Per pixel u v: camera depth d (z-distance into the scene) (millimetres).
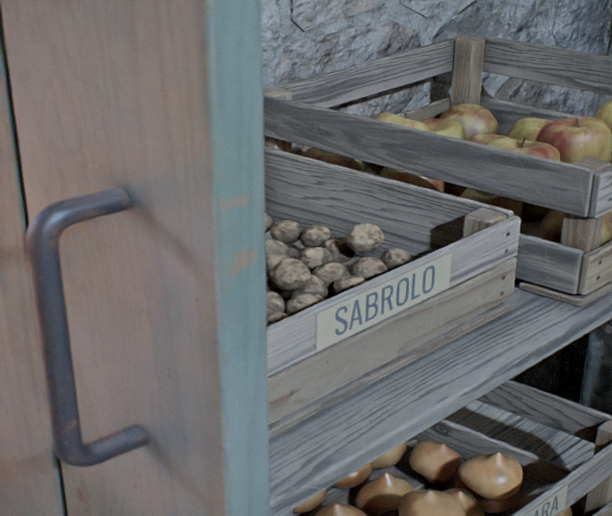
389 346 933
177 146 454
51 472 648
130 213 495
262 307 490
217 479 525
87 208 480
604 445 1333
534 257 1070
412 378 949
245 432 514
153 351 523
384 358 934
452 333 1002
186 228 470
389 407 908
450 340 1002
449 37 1505
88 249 530
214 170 444
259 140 451
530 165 1033
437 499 1271
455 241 1056
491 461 1342
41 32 491
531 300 1078
